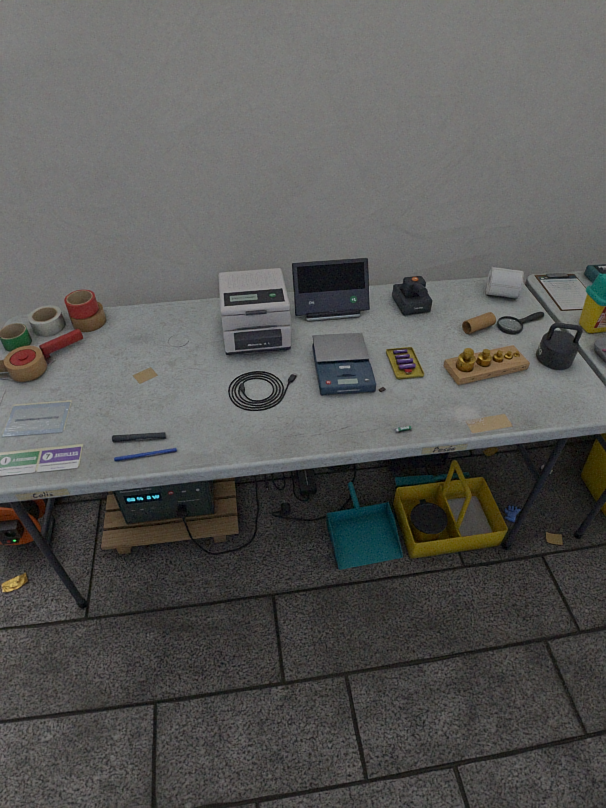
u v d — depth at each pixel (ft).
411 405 4.879
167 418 4.742
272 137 5.329
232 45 4.706
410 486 6.774
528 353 5.421
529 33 4.968
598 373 5.279
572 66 5.232
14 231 5.622
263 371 5.172
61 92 4.813
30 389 4.995
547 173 6.033
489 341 5.553
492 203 6.207
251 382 5.081
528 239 6.633
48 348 5.248
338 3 4.589
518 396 4.973
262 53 4.786
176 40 4.609
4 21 4.313
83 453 4.450
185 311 5.889
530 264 6.914
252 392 4.985
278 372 5.185
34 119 4.942
